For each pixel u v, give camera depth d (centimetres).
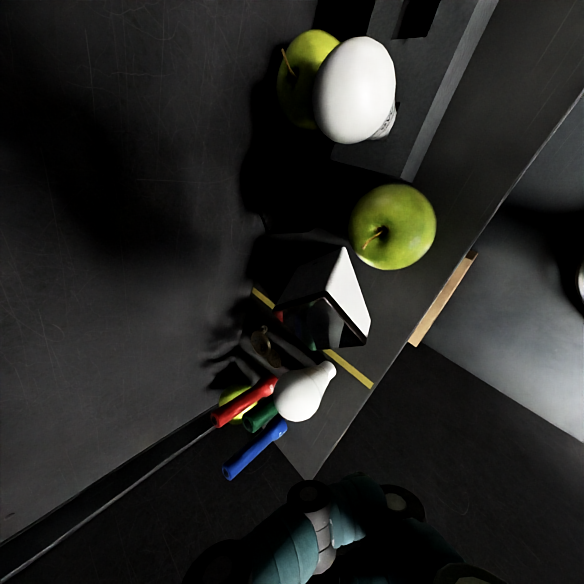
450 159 21.6
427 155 22.7
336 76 15.1
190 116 23.3
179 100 22.1
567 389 86.8
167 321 34.1
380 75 15.0
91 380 30.3
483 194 20.6
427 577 6.8
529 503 60.9
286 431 45.8
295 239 35.2
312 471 43.1
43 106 17.1
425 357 102.1
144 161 22.5
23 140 17.2
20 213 18.8
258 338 43.8
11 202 18.2
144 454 45.4
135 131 21.0
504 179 19.7
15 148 17.1
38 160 18.1
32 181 18.4
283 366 42.6
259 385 42.2
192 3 19.8
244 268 40.1
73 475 36.6
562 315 83.7
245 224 35.4
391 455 60.2
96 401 32.5
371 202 20.1
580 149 75.1
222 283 38.2
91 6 16.5
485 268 94.1
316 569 7.6
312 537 7.5
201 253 32.4
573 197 77.4
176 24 19.6
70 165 19.3
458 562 7.0
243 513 43.1
